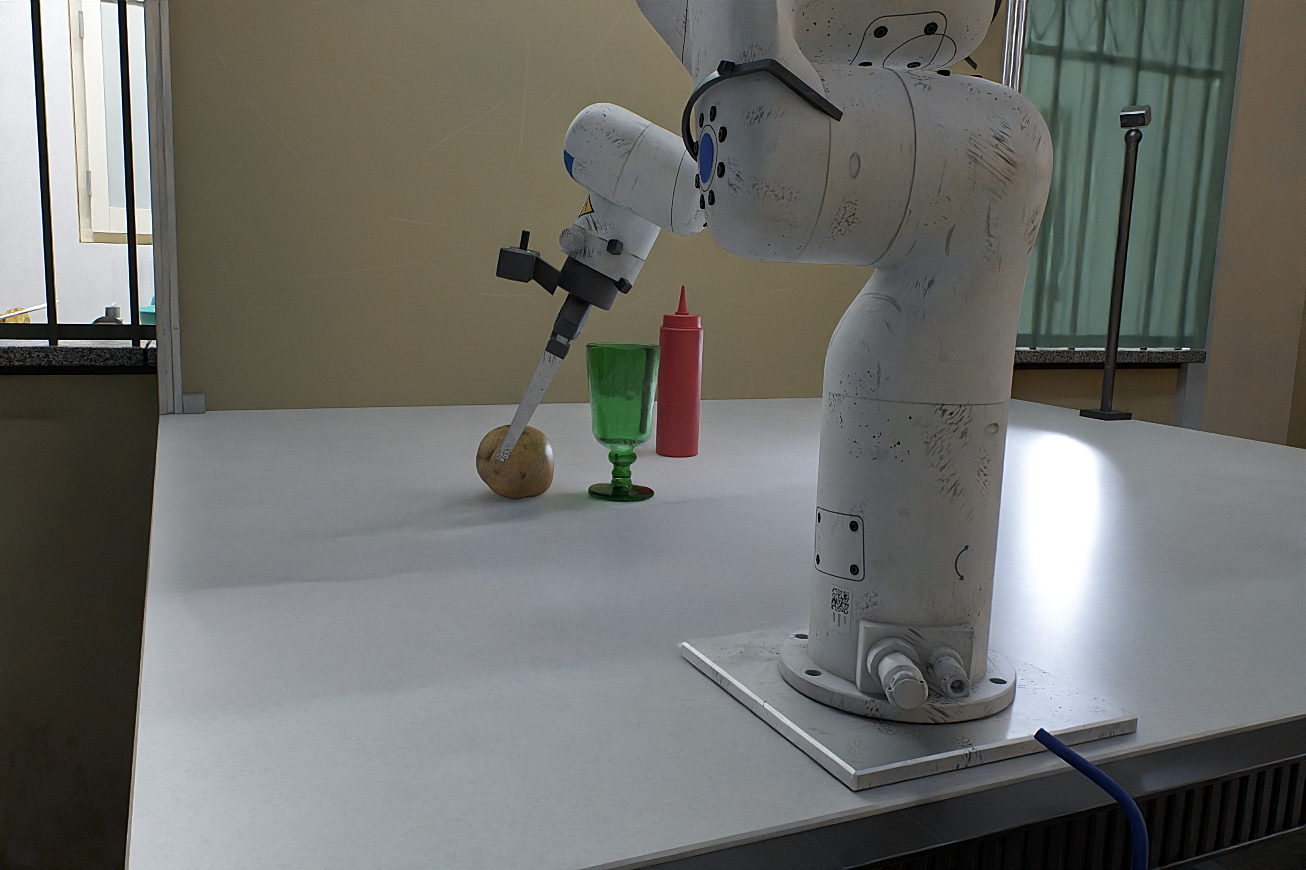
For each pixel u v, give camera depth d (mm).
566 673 583
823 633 547
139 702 527
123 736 1765
